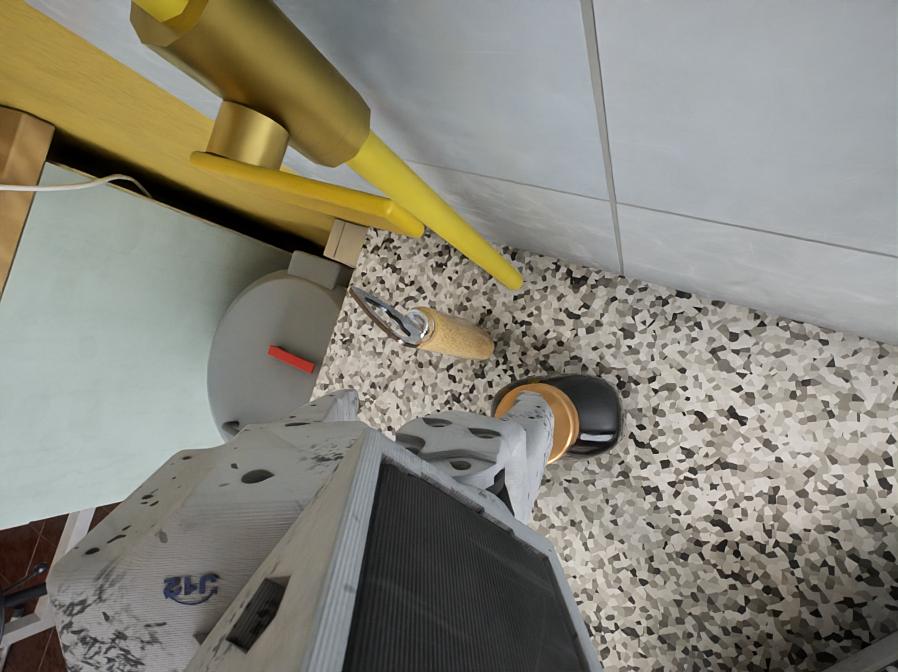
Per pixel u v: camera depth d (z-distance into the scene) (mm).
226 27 87
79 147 794
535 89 122
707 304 282
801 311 243
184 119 327
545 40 102
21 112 572
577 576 292
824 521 250
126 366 776
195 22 83
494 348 319
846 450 250
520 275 314
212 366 782
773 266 191
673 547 275
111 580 61
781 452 260
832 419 254
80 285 680
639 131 125
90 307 700
